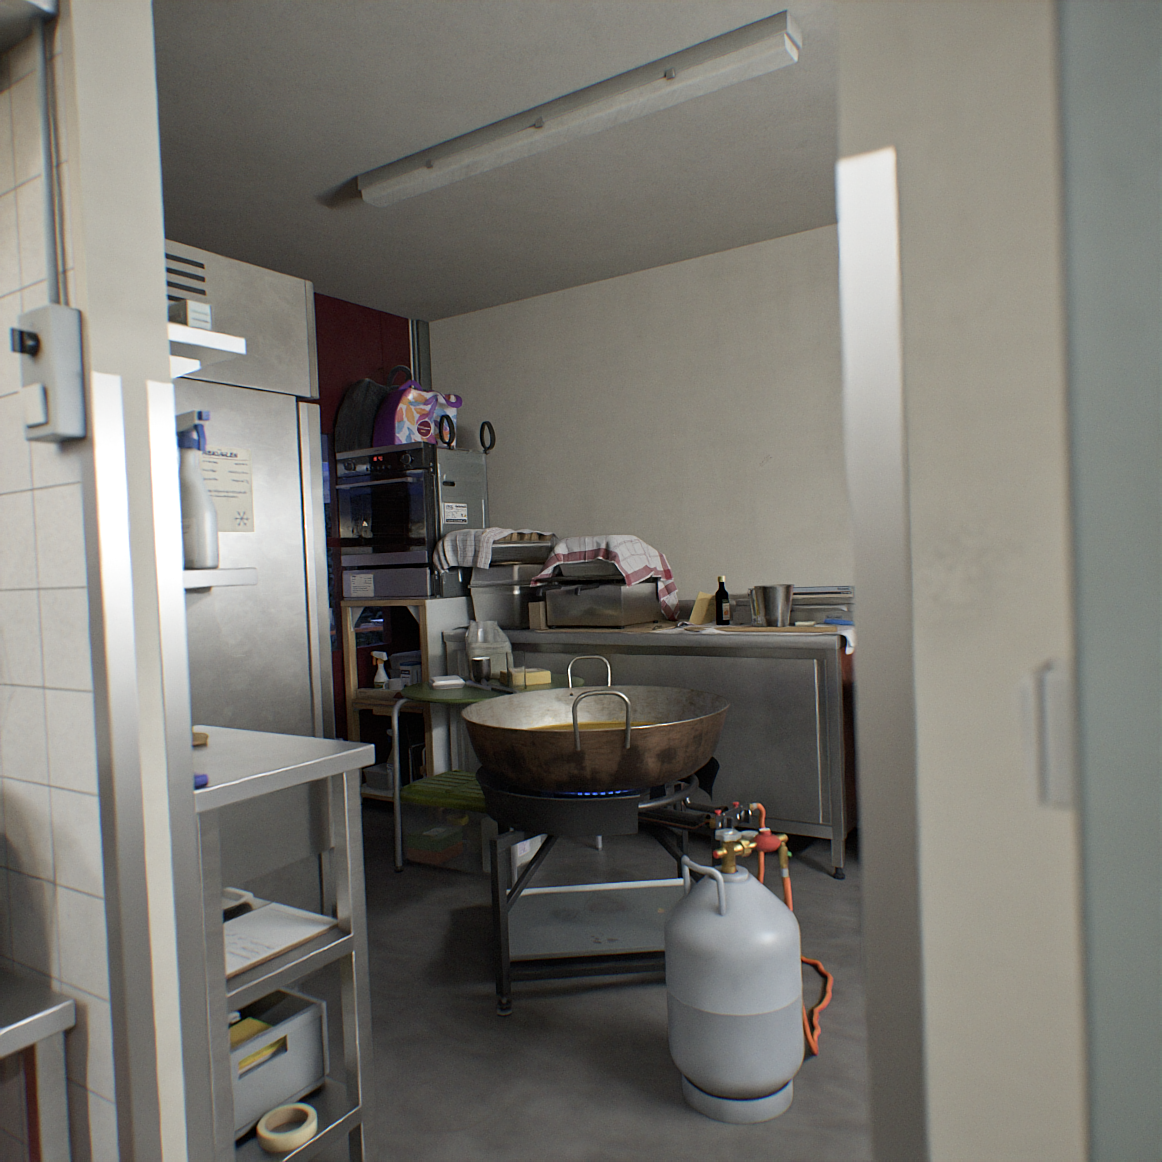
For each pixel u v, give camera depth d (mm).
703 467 4226
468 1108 2000
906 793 668
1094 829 401
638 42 2426
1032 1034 630
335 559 4591
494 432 4694
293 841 1729
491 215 3588
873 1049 690
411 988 2582
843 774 3287
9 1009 1288
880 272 662
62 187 1272
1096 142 389
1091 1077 407
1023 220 611
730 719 3496
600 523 4551
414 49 2415
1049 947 621
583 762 2350
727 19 2339
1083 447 397
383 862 3698
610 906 2838
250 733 1969
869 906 687
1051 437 607
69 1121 1377
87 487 1267
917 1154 675
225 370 2222
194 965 1361
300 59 2440
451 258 4071
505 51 2443
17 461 1376
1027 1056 632
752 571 4115
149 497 1319
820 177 3354
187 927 1353
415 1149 1867
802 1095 1997
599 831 2387
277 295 2358
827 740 3289
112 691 1265
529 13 2278
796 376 3962
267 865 1678
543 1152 1841
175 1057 1334
